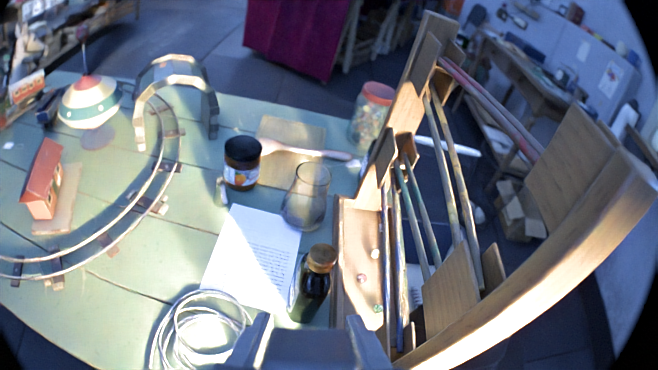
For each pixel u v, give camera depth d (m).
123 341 0.327
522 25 2.152
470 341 0.179
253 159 0.529
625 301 0.904
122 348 0.319
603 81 1.252
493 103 0.242
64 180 0.472
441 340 0.198
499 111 0.231
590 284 1.231
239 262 0.470
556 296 0.139
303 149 0.667
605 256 0.113
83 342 0.300
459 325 0.183
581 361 0.956
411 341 0.311
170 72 0.545
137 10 2.719
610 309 1.000
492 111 0.217
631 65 0.970
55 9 2.773
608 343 0.898
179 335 0.355
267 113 0.772
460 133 2.252
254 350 0.155
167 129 0.655
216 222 0.514
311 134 0.739
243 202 0.558
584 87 1.445
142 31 2.561
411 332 0.318
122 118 0.651
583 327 1.121
